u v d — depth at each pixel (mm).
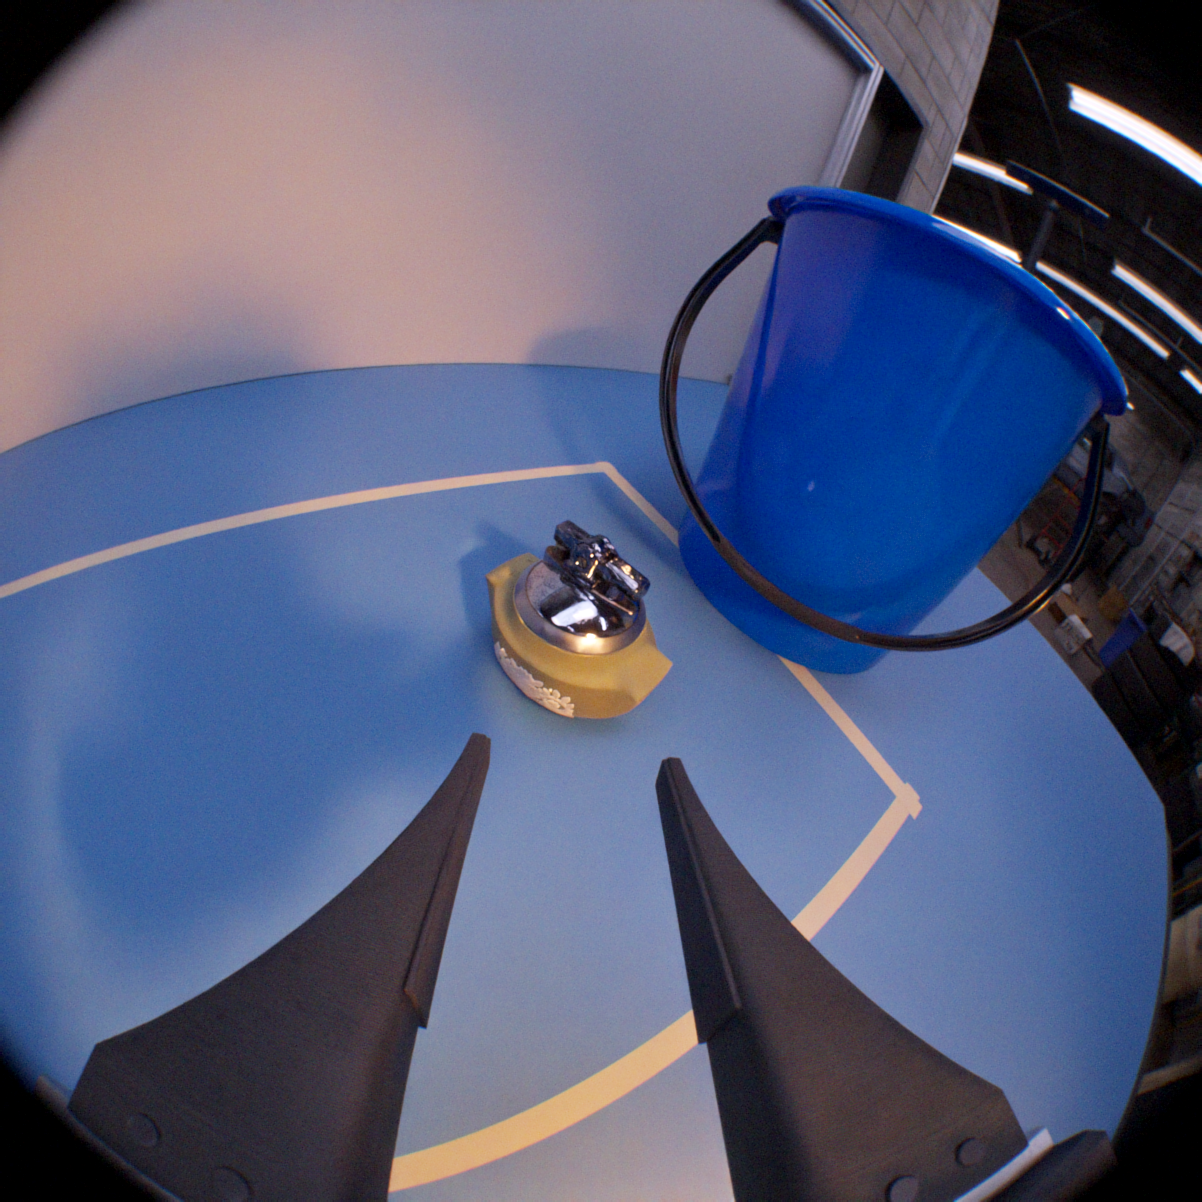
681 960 144
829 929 162
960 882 188
